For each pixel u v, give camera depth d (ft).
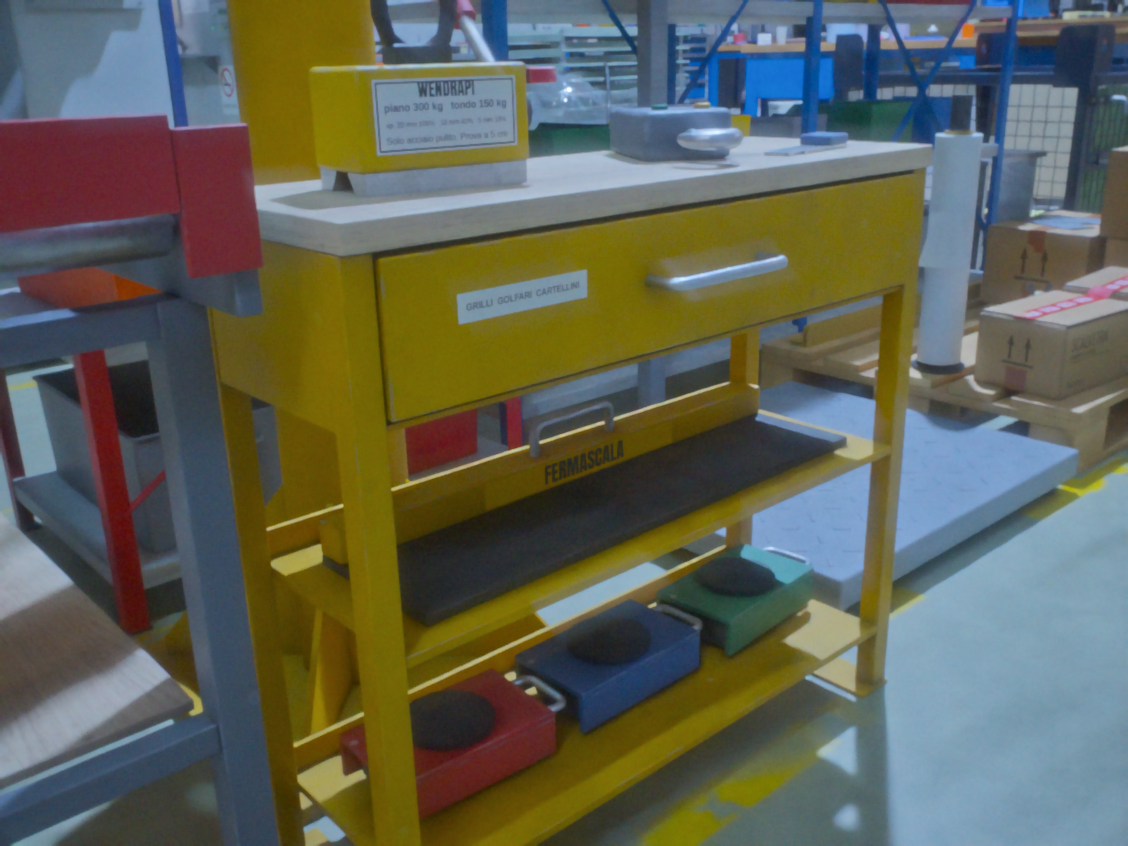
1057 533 6.405
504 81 3.129
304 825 4.108
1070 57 11.721
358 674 4.875
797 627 4.784
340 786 3.808
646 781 4.308
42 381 6.463
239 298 2.542
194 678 4.980
